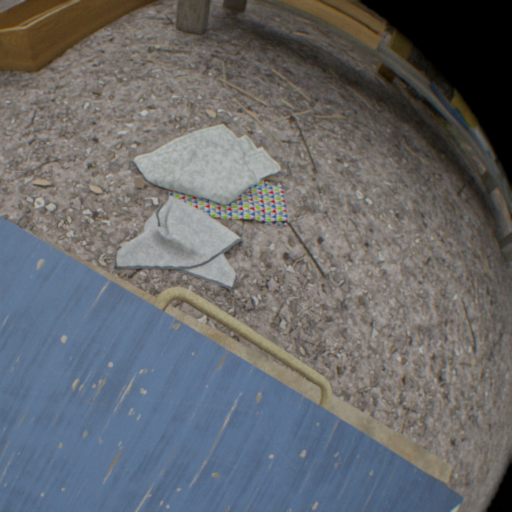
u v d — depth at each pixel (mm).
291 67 588
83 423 185
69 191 467
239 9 681
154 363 198
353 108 561
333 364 413
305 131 520
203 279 436
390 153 529
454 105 610
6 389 178
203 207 453
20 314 186
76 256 436
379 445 227
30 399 181
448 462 371
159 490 187
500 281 475
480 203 542
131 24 624
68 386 186
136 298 202
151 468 189
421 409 397
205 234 437
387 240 467
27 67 542
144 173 466
